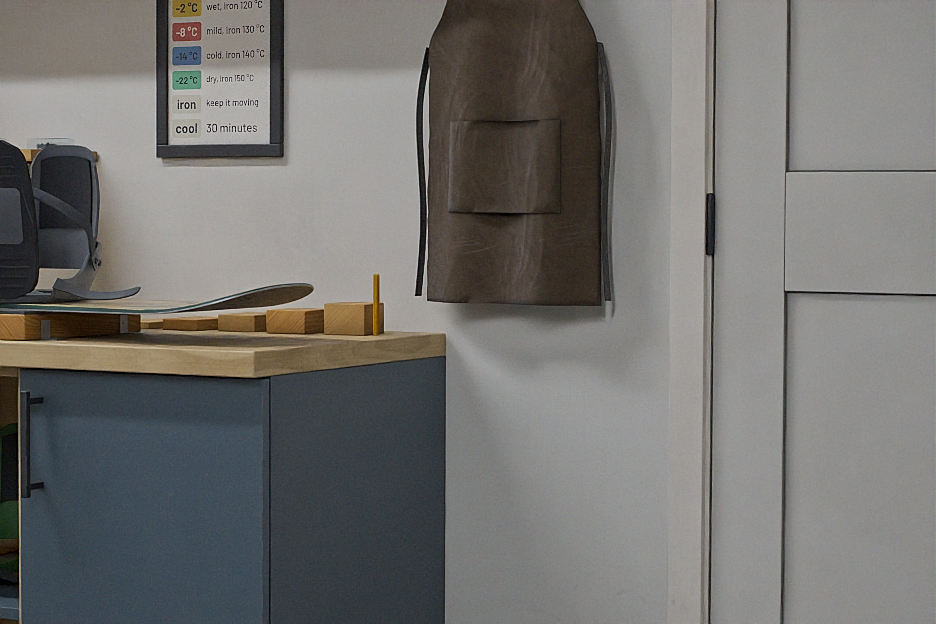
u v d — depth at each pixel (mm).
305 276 3920
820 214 3497
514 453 3750
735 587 3582
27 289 3530
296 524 3399
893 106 3449
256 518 3325
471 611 3797
